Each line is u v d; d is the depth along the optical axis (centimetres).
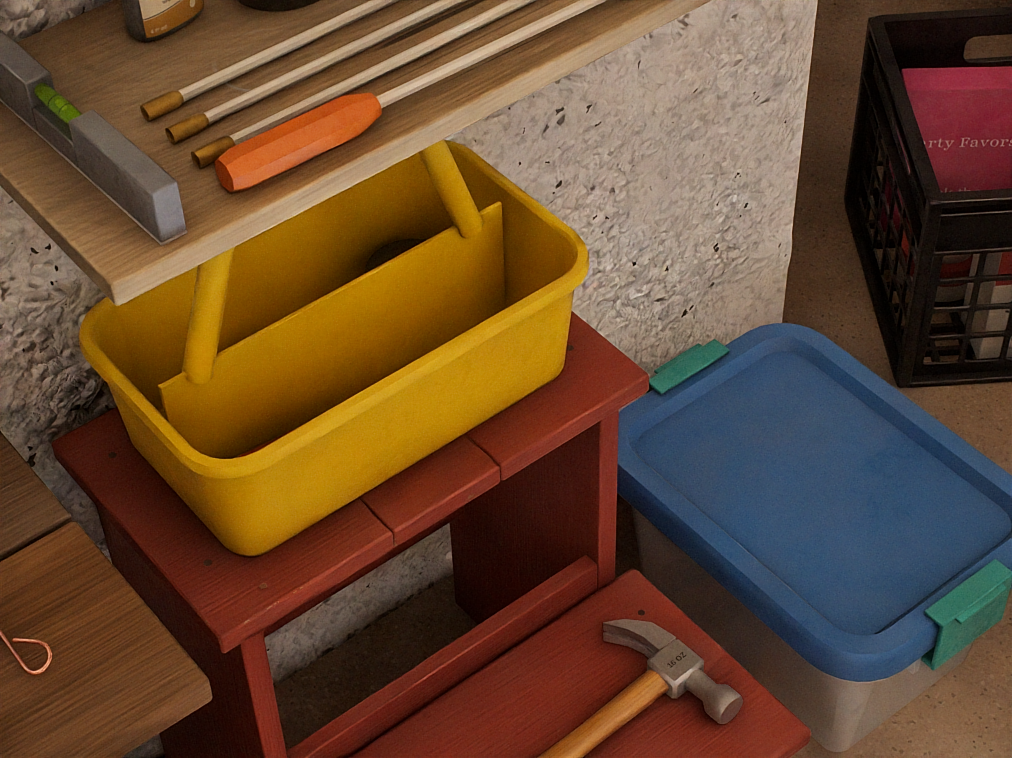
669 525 176.5
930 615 166.0
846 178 241.7
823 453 181.7
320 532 138.8
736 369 189.4
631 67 169.6
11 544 126.0
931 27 218.5
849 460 181.0
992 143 222.2
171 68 123.7
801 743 155.2
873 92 219.9
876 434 183.2
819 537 174.6
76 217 113.6
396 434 137.8
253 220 113.8
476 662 160.1
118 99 121.5
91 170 114.7
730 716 155.5
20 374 143.8
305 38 124.3
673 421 185.2
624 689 156.4
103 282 110.4
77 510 156.2
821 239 233.8
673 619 163.4
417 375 133.0
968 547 173.3
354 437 134.4
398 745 155.3
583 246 141.2
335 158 116.8
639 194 181.5
